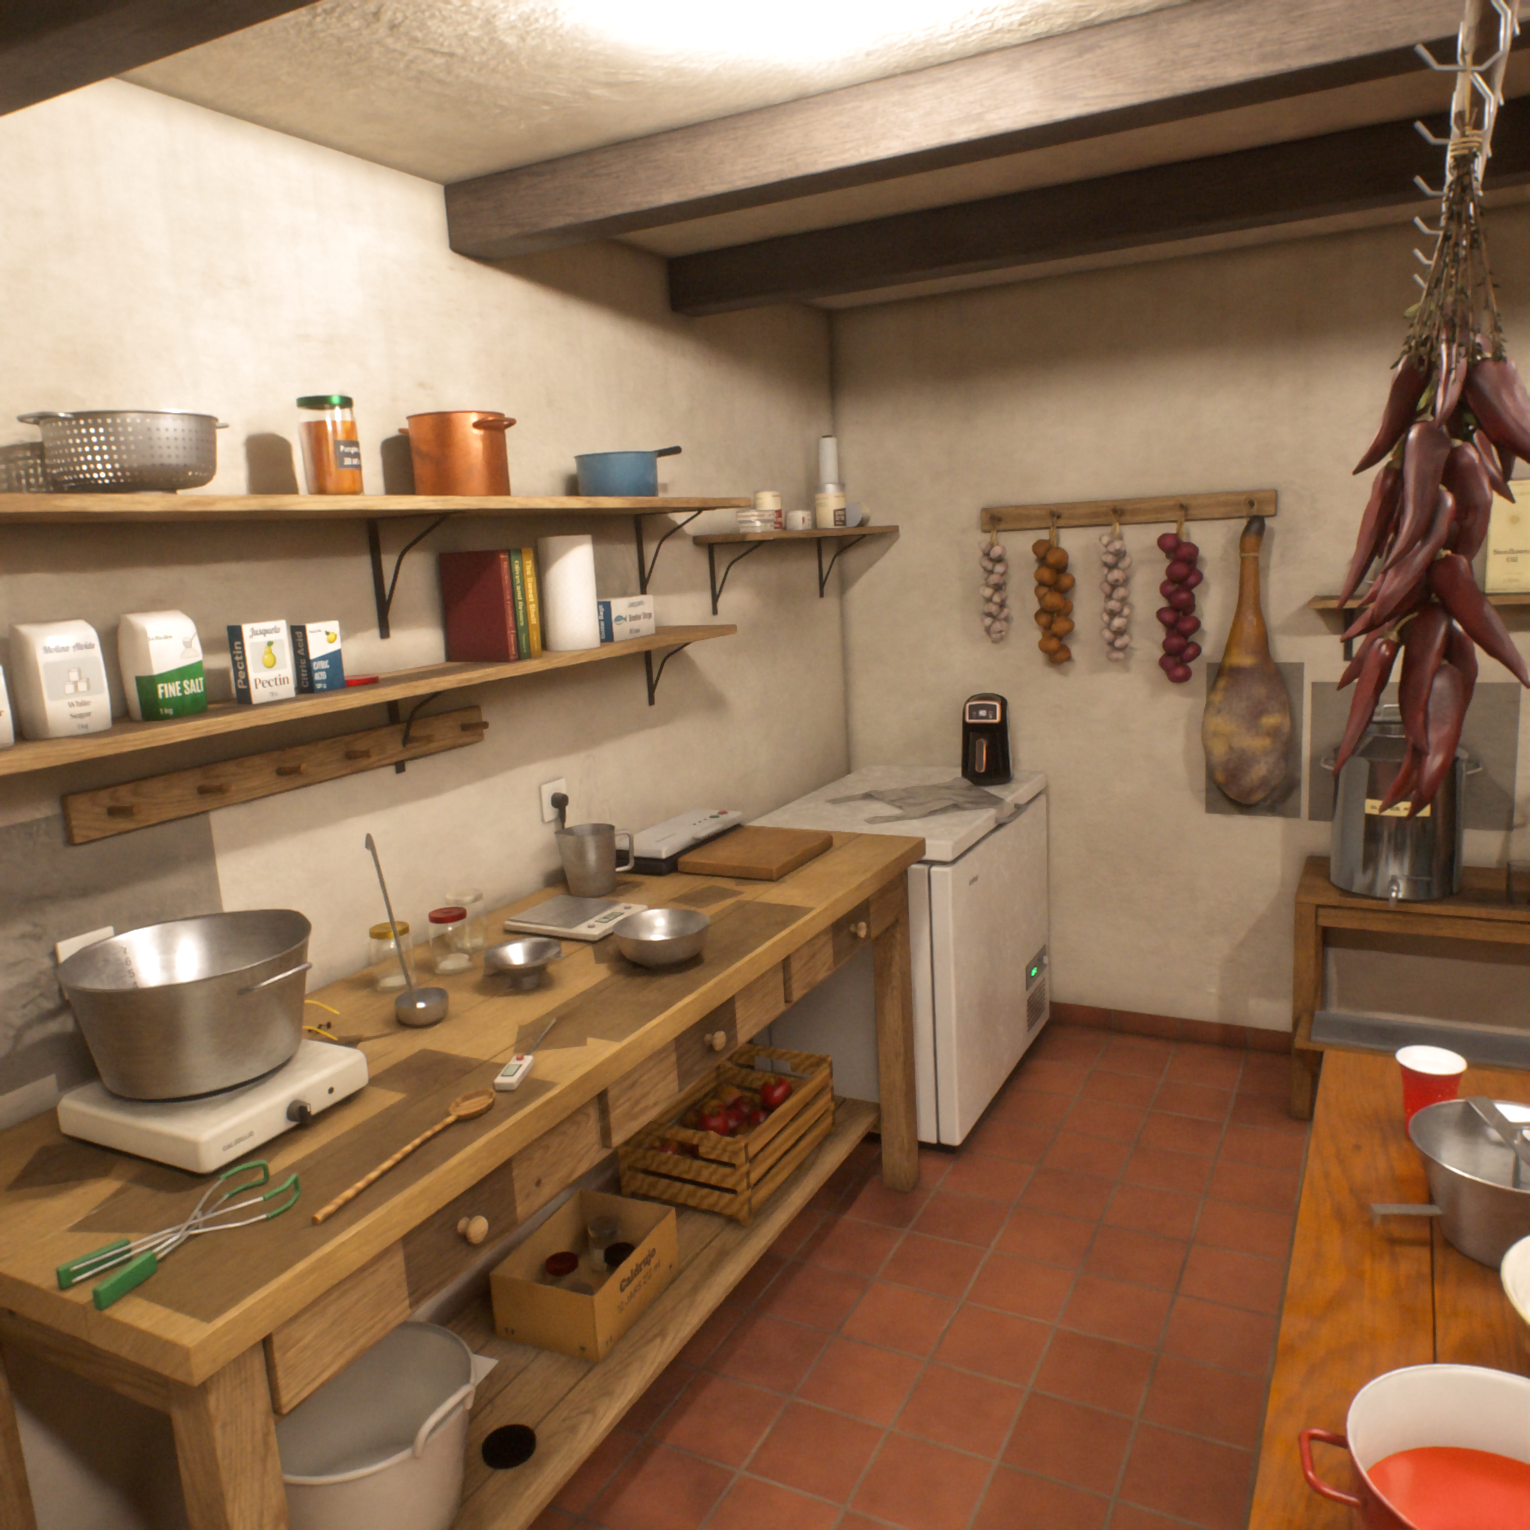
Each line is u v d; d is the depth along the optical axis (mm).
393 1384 1931
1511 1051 2850
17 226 1610
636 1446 2181
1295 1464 1054
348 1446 1911
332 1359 1334
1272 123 2221
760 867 2578
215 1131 1447
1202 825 3588
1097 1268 2621
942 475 3755
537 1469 1873
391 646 2227
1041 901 3727
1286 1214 2781
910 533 3839
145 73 1711
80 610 1704
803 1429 2199
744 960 2104
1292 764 3440
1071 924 3835
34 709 1542
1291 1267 1327
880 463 3842
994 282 3526
